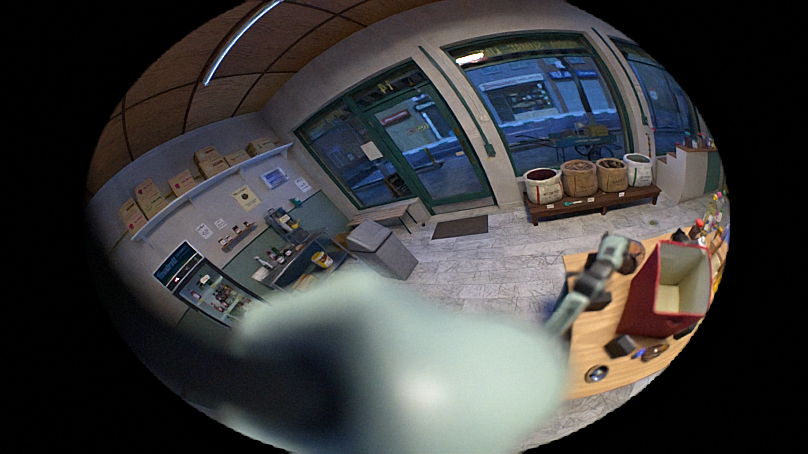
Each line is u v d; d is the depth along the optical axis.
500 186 2.171
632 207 1.198
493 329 0.071
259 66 0.942
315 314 0.087
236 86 1.068
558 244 1.487
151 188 0.774
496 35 0.782
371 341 0.061
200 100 0.823
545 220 1.843
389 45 1.136
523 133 5.759
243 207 1.995
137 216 0.605
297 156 2.725
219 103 1.165
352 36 1.041
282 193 2.536
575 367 0.228
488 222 2.298
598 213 1.473
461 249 2.085
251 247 1.992
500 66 6.598
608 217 1.347
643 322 0.139
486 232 2.146
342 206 3.331
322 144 10.553
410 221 3.152
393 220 3.255
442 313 0.095
